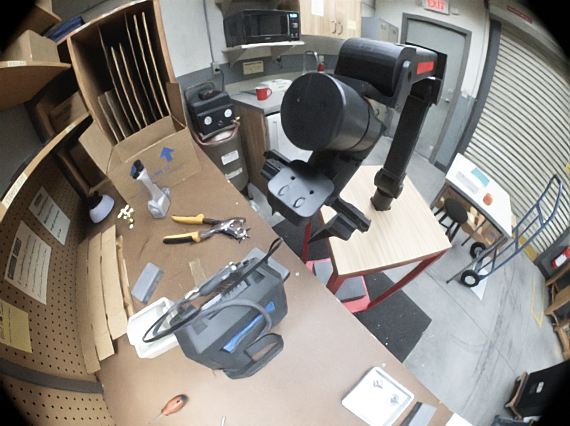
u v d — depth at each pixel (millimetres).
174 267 427
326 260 1223
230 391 250
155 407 198
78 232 471
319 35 1101
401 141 344
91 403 118
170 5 548
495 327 726
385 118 2440
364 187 586
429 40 1119
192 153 614
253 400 239
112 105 540
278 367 284
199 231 469
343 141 127
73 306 283
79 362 181
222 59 1112
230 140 1255
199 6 670
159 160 541
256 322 262
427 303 1063
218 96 1068
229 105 1106
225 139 1231
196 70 1061
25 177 102
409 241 446
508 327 651
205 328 214
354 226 229
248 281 279
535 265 850
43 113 255
